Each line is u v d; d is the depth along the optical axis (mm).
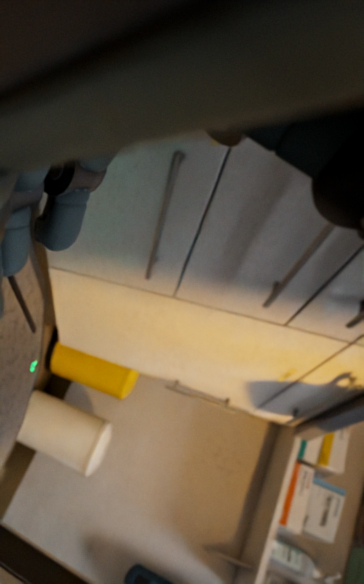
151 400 1520
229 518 1260
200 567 1220
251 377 842
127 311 866
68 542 1361
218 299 679
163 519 1312
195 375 964
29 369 578
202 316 744
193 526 1278
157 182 536
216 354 834
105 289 834
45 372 1574
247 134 83
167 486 1357
